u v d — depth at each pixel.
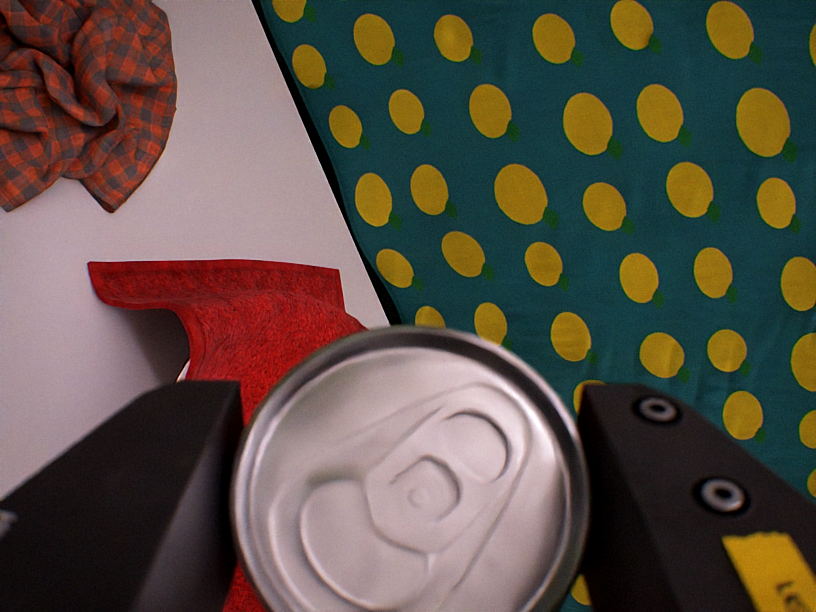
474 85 0.579
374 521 0.086
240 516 0.083
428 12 0.565
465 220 0.629
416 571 0.085
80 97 0.398
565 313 0.629
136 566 0.059
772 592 0.053
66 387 0.370
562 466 0.091
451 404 0.093
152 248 0.456
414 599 0.083
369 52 0.607
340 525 0.087
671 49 0.485
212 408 0.089
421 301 0.709
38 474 0.072
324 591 0.083
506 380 0.096
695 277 0.556
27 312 0.356
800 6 0.417
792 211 0.495
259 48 0.614
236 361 0.418
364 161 0.661
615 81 0.517
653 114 0.508
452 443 0.092
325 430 0.092
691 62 0.480
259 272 0.546
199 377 0.381
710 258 0.545
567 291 0.624
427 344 0.097
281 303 0.436
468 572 0.085
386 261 0.693
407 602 0.083
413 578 0.084
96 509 0.067
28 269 0.362
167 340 0.451
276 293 0.437
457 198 0.620
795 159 0.474
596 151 0.543
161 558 0.062
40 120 0.358
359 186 0.671
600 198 0.567
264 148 0.591
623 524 0.074
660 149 0.518
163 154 0.482
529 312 0.649
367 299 0.683
